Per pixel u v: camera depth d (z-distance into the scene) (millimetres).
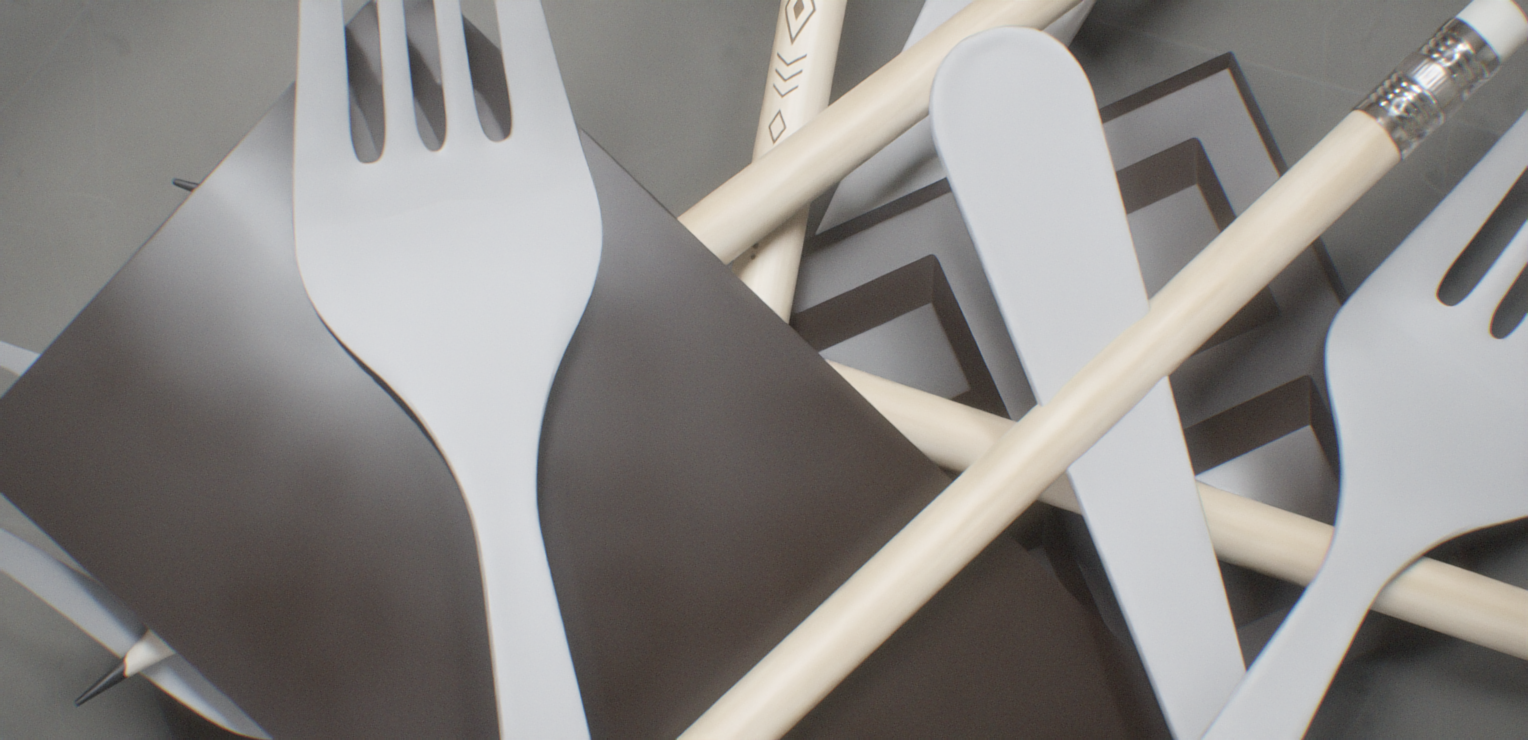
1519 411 461
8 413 421
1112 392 435
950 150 434
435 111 428
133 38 489
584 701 432
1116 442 437
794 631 432
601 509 432
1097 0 482
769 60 483
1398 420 455
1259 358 462
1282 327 462
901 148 473
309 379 426
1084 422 434
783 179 450
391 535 428
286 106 425
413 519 428
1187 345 437
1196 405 461
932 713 439
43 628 476
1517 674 464
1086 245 437
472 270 427
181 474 424
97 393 422
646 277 433
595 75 484
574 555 432
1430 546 448
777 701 429
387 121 425
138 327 423
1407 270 464
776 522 435
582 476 432
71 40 489
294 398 426
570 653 432
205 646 425
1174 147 466
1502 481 456
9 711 474
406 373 423
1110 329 437
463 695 430
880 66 482
